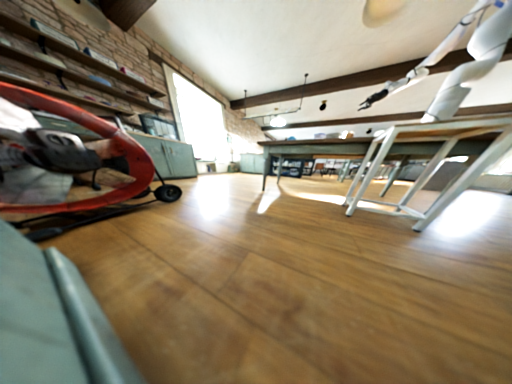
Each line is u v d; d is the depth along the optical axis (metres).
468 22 0.506
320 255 0.436
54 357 0.114
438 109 0.533
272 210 0.848
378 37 1.530
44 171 0.485
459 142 0.704
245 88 2.706
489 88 2.302
